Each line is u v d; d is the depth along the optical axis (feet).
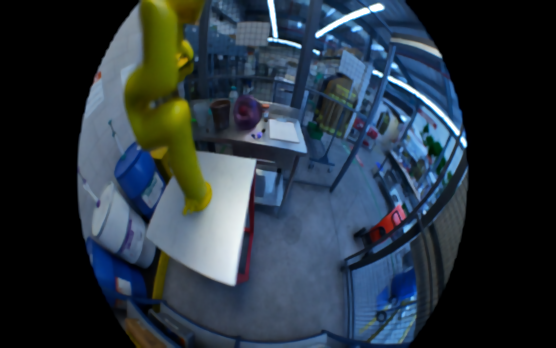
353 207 5.442
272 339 1.747
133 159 1.465
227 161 1.698
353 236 4.340
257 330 1.921
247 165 1.714
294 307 2.537
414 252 0.774
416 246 0.819
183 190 0.932
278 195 4.258
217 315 1.973
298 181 5.444
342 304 2.449
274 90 5.150
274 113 3.400
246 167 1.685
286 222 4.499
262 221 4.373
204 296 2.245
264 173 4.812
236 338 1.494
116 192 0.845
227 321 1.932
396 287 1.842
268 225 4.311
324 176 6.579
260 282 2.991
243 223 1.181
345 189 6.217
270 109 3.321
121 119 1.067
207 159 1.656
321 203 5.328
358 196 6.041
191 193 0.986
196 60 3.019
